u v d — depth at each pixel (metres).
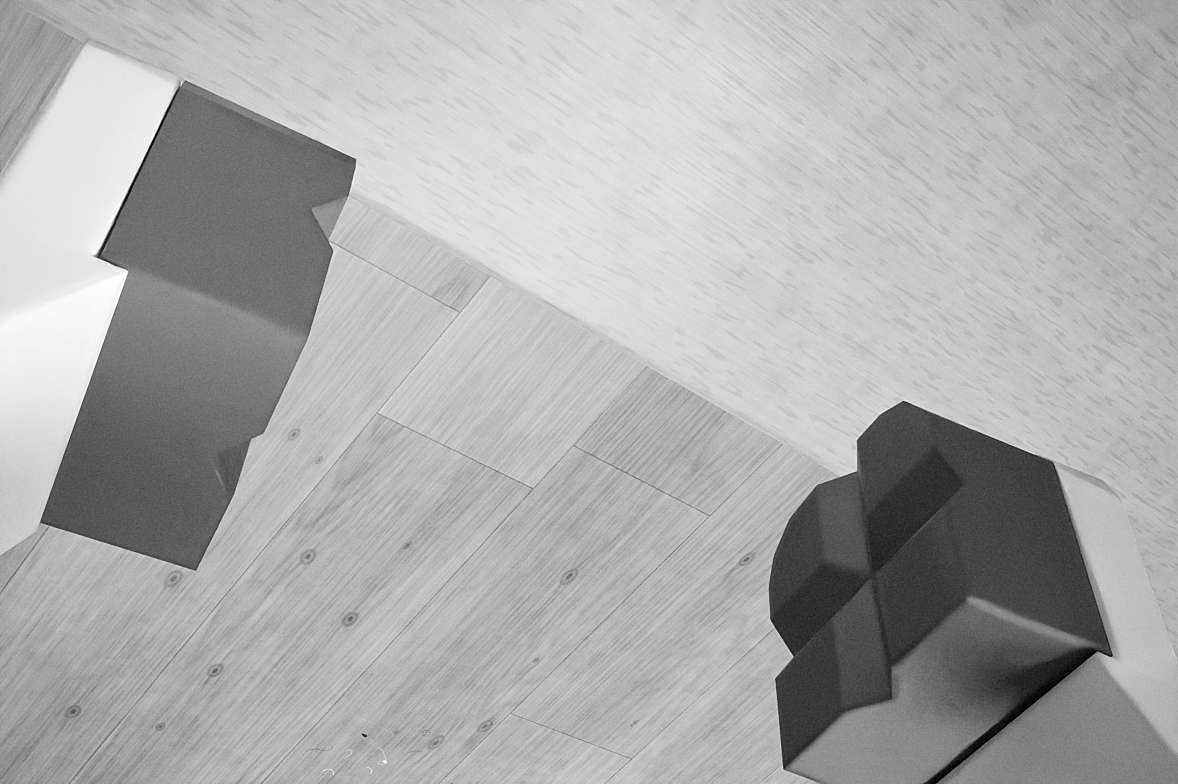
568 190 0.202
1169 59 0.207
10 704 1.491
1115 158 0.216
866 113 0.203
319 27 0.180
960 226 0.219
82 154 0.063
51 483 0.068
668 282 0.215
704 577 1.568
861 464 0.087
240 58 0.181
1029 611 0.074
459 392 1.344
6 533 0.067
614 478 1.450
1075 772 0.075
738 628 1.633
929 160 0.210
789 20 0.191
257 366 0.063
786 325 0.224
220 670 1.518
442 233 0.202
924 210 0.215
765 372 0.230
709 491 1.487
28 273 0.056
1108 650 0.075
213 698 1.543
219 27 0.178
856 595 0.084
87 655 1.467
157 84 0.069
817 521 0.090
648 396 1.391
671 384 1.387
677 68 0.193
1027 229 0.221
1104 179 0.218
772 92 0.198
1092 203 0.221
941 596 0.074
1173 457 0.261
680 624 1.610
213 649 1.496
